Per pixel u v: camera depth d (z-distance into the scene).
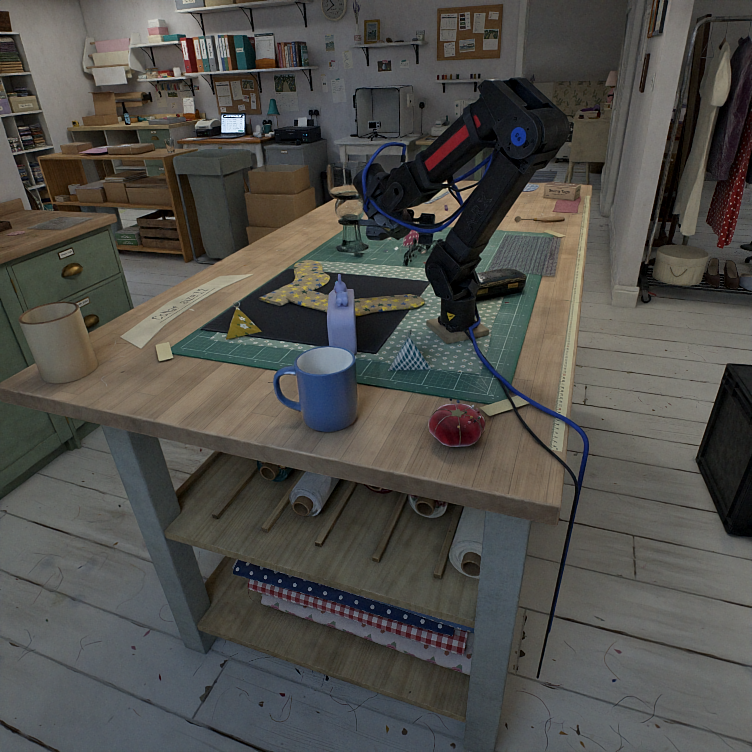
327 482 1.219
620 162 4.809
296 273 1.248
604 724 1.235
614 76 6.092
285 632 1.336
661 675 1.328
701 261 3.145
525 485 0.623
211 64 5.358
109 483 2.047
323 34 5.139
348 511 1.222
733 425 1.743
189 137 5.779
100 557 1.732
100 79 5.968
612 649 1.394
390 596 1.022
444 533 1.153
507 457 0.668
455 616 0.981
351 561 1.098
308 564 1.096
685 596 1.520
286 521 1.202
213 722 1.275
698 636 1.412
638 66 4.178
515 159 0.761
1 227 2.032
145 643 1.462
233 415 0.773
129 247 4.508
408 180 0.881
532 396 0.785
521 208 1.751
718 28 6.037
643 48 3.744
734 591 1.525
